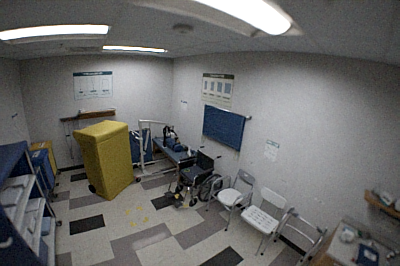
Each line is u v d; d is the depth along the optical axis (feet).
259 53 6.843
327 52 4.188
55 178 9.105
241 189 9.148
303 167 5.975
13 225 2.553
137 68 11.888
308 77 5.265
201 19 3.623
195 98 11.600
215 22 3.824
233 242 7.061
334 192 4.883
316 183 5.521
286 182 6.707
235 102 8.638
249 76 7.587
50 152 8.934
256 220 6.738
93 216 7.564
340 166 4.673
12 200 3.345
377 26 1.496
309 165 5.744
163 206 9.173
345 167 4.512
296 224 6.329
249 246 6.806
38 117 8.619
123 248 6.180
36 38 3.853
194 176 9.214
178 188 10.348
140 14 3.295
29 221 3.900
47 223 5.309
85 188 9.553
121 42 6.537
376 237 3.251
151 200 9.537
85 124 10.941
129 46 7.682
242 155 8.781
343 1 1.388
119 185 9.623
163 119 14.799
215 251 6.570
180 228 7.766
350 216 4.281
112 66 10.737
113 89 11.387
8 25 1.990
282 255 6.144
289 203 6.631
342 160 4.600
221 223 8.241
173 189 10.767
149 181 11.329
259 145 7.766
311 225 5.470
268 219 6.767
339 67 4.206
